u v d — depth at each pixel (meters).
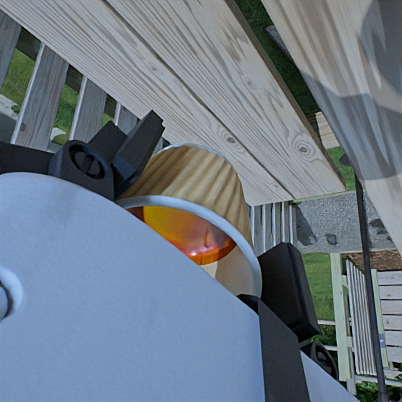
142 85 0.649
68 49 0.583
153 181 0.115
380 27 0.180
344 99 0.230
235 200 0.124
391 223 0.423
